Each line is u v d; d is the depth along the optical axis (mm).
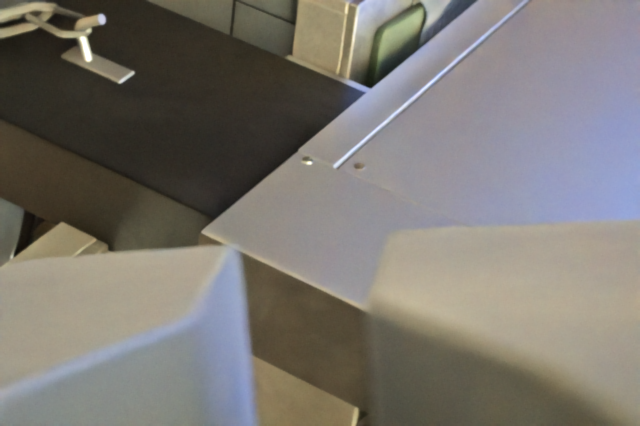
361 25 1444
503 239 86
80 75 1417
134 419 65
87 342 65
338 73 1469
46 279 84
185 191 1304
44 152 1349
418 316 65
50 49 1444
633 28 1557
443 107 1422
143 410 66
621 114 1440
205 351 72
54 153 1343
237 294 92
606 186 1354
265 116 1396
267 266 1231
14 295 79
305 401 1290
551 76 1477
